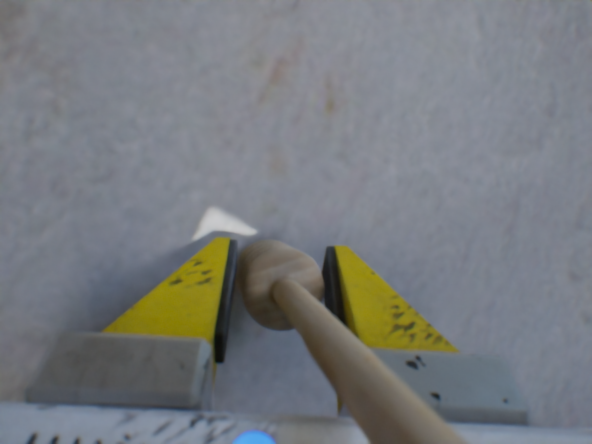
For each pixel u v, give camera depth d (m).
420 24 0.125
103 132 0.108
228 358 0.117
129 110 0.109
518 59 0.133
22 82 0.103
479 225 0.132
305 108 0.119
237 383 0.118
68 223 0.107
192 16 0.111
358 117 0.122
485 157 0.132
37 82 0.104
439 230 0.129
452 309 0.132
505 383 0.063
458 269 0.131
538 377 0.140
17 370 0.106
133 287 0.111
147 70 0.109
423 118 0.127
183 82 0.111
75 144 0.106
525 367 0.138
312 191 0.120
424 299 0.129
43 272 0.106
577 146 0.139
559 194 0.138
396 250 0.127
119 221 0.109
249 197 0.116
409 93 0.125
